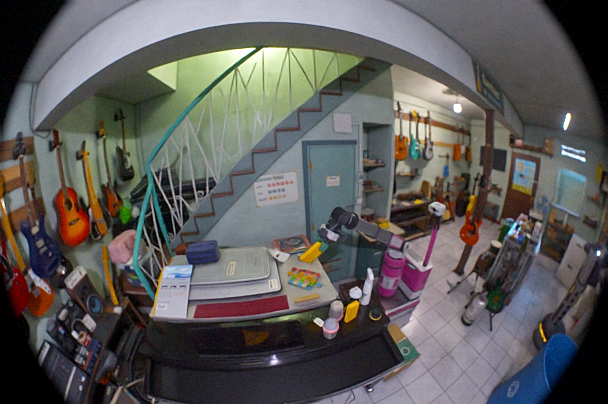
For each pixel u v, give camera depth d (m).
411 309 1.551
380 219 2.108
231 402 0.414
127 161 1.483
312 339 0.701
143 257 1.165
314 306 0.938
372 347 0.705
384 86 1.625
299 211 1.817
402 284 1.641
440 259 2.347
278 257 1.340
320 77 2.225
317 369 0.622
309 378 0.578
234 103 2.060
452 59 0.765
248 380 0.544
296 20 0.527
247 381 0.538
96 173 0.999
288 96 2.216
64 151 0.486
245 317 0.826
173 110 1.829
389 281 1.510
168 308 0.752
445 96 2.219
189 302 0.856
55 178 0.405
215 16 0.427
